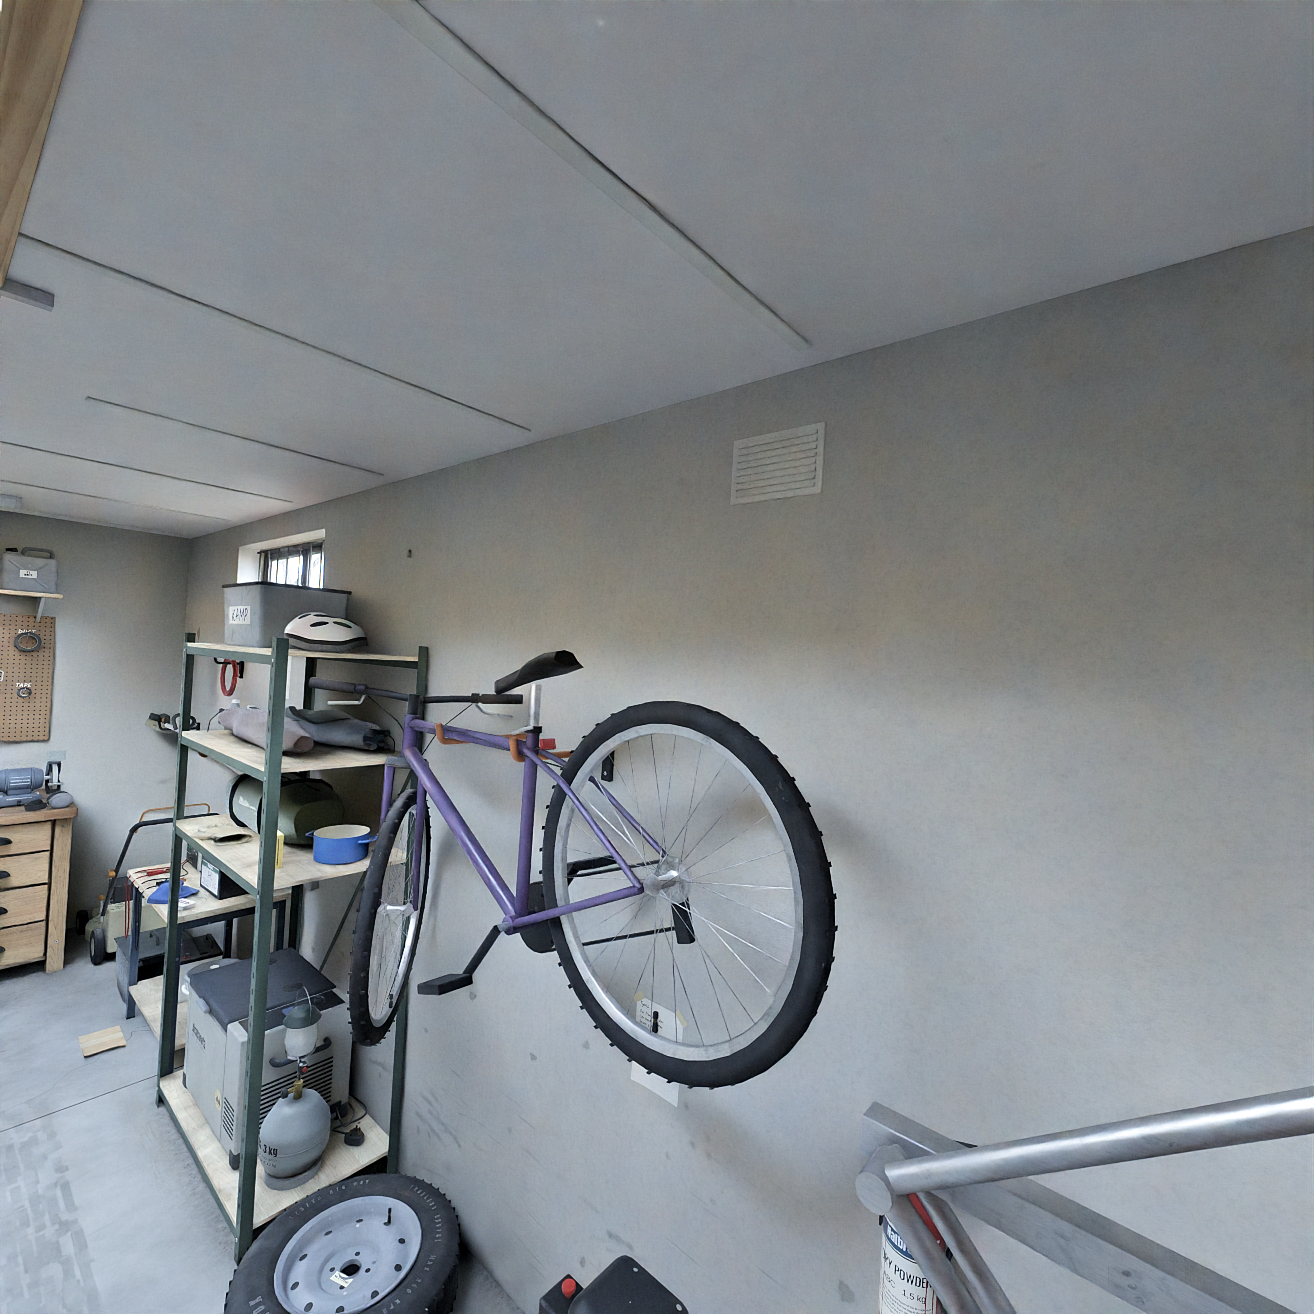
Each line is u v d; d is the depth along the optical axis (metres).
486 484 2.159
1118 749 1.006
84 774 4.084
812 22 0.650
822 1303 1.279
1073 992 1.031
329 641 2.223
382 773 2.540
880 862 1.242
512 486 2.064
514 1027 1.941
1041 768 1.073
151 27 0.697
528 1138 1.877
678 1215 1.517
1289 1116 0.533
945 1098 1.148
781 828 1.047
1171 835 0.960
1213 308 0.955
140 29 0.700
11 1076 2.701
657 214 0.936
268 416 1.902
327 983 2.562
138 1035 3.024
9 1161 2.275
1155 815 0.973
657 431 1.667
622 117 0.778
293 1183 2.112
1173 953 0.953
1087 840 1.028
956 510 1.179
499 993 1.995
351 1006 1.541
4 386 1.784
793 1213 1.328
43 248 1.107
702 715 1.159
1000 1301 0.737
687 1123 1.511
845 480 1.323
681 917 1.225
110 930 3.649
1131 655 1.001
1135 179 0.827
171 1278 1.896
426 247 1.053
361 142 0.840
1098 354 1.046
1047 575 1.080
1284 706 0.887
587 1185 1.714
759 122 0.774
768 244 0.996
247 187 0.937
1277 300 0.910
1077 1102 1.021
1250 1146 0.891
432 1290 1.743
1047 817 1.065
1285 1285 0.863
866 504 1.291
